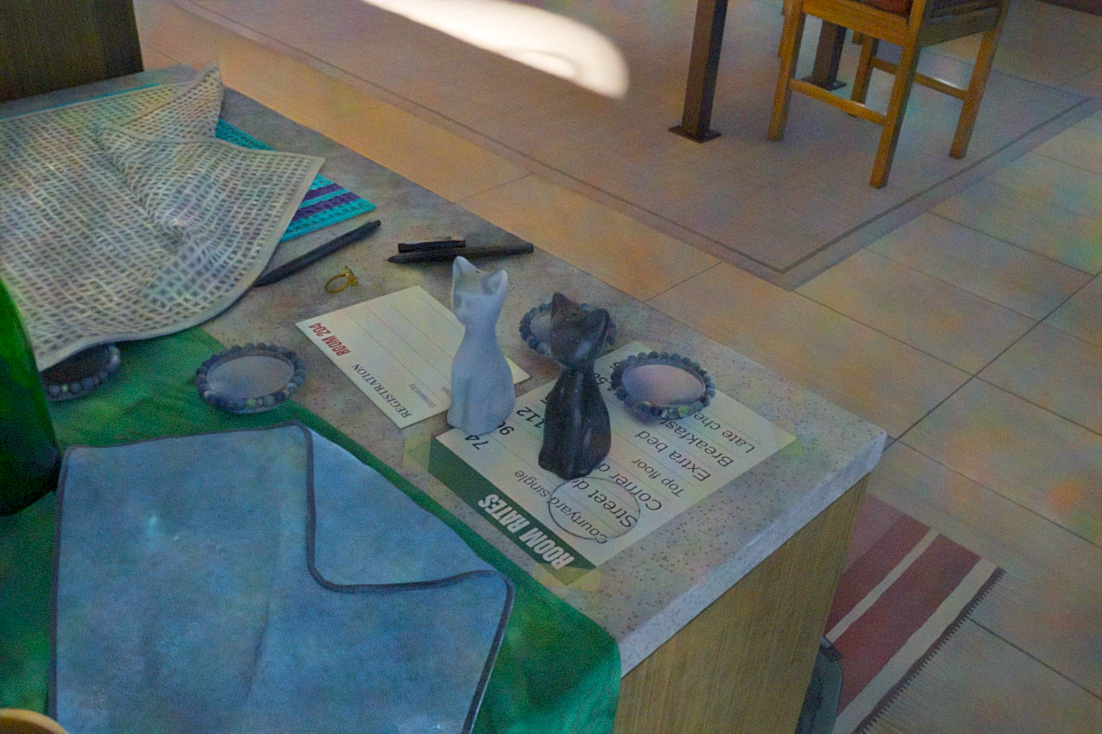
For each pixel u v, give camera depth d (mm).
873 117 2803
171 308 783
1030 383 2139
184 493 618
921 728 1441
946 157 3060
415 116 3109
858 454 694
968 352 2223
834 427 715
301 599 545
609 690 552
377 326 783
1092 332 2315
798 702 852
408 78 3349
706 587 600
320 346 758
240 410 680
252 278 826
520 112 3166
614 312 820
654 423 706
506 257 882
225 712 499
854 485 714
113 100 1096
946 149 3109
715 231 2602
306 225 901
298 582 554
